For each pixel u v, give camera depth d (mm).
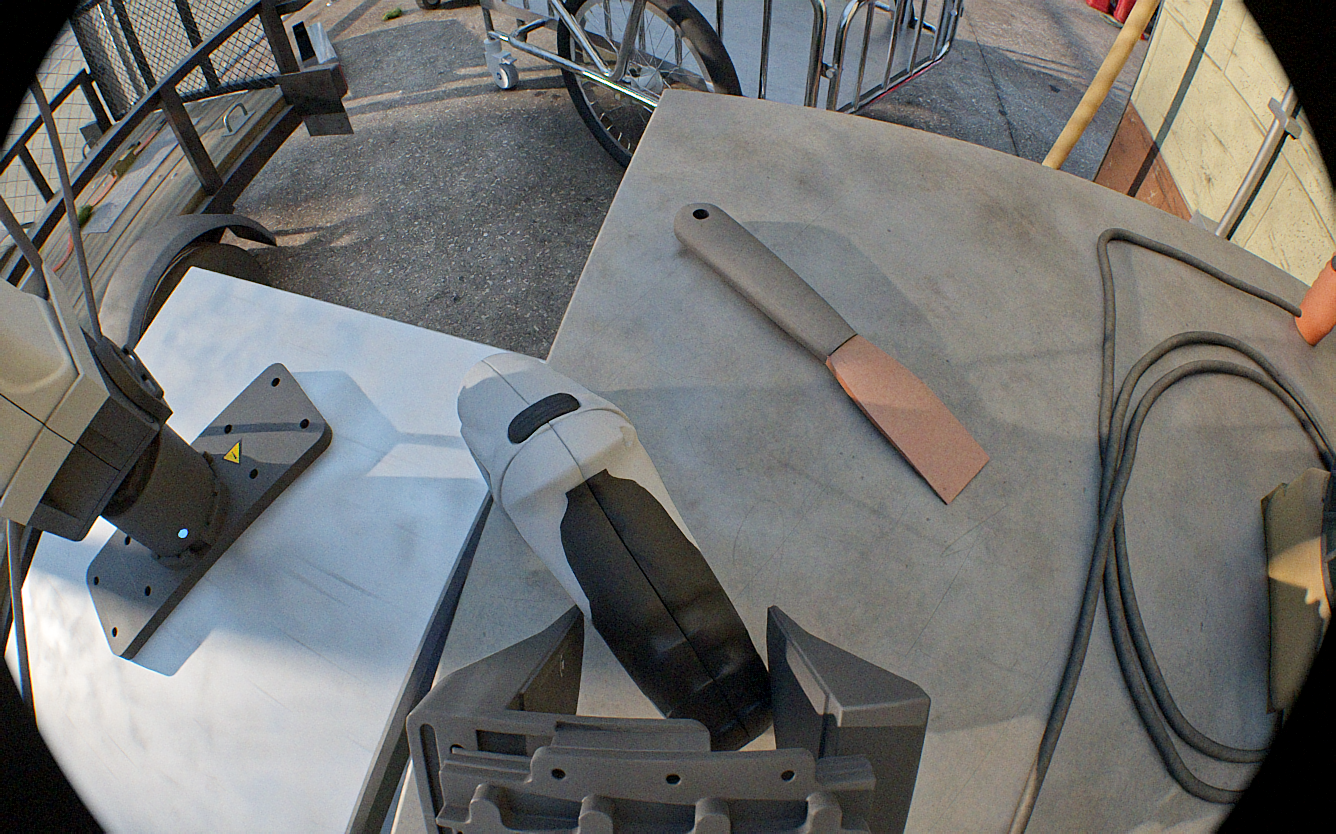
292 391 310
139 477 218
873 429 265
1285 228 390
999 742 192
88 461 166
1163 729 174
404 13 2270
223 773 209
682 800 98
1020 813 170
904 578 231
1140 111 723
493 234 1440
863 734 115
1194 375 273
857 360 270
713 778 98
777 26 1338
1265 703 169
